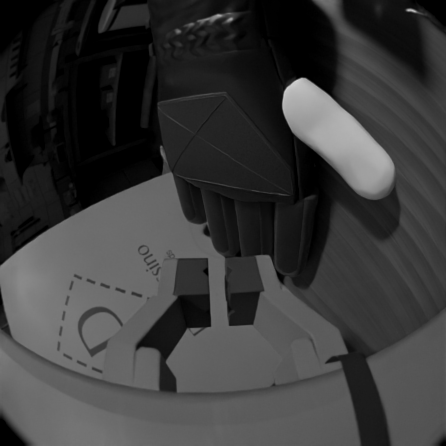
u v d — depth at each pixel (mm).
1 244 1311
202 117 121
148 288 192
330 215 157
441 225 86
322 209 161
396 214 114
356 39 69
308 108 93
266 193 141
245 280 63
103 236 208
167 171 319
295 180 128
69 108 991
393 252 125
